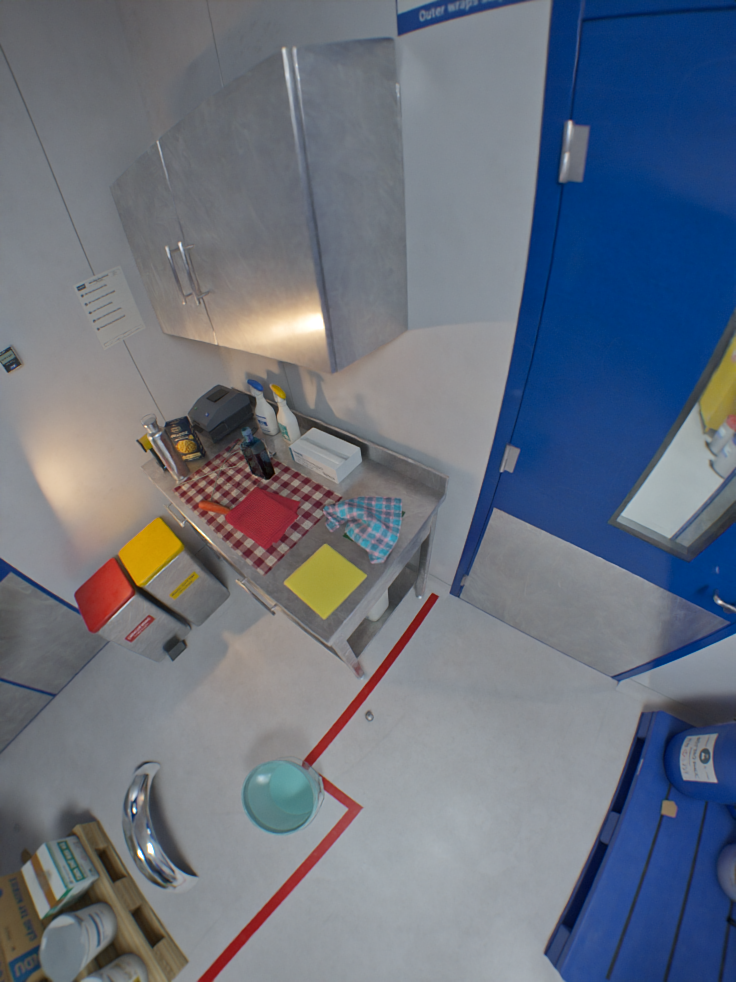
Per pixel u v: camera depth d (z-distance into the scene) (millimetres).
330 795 1088
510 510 1066
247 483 1215
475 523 1227
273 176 417
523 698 1324
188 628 1625
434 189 546
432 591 1784
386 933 654
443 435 1043
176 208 595
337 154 413
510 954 549
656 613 880
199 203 546
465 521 1262
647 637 973
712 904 444
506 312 658
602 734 1122
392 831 964
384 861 871
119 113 605
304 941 631
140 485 1442
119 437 1258
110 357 1081
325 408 1348
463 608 1697
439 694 1393
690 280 374
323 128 364
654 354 501
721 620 698
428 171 522
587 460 761
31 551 1031
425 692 1407
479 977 506
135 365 1191
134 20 433
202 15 389
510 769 1100
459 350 804
